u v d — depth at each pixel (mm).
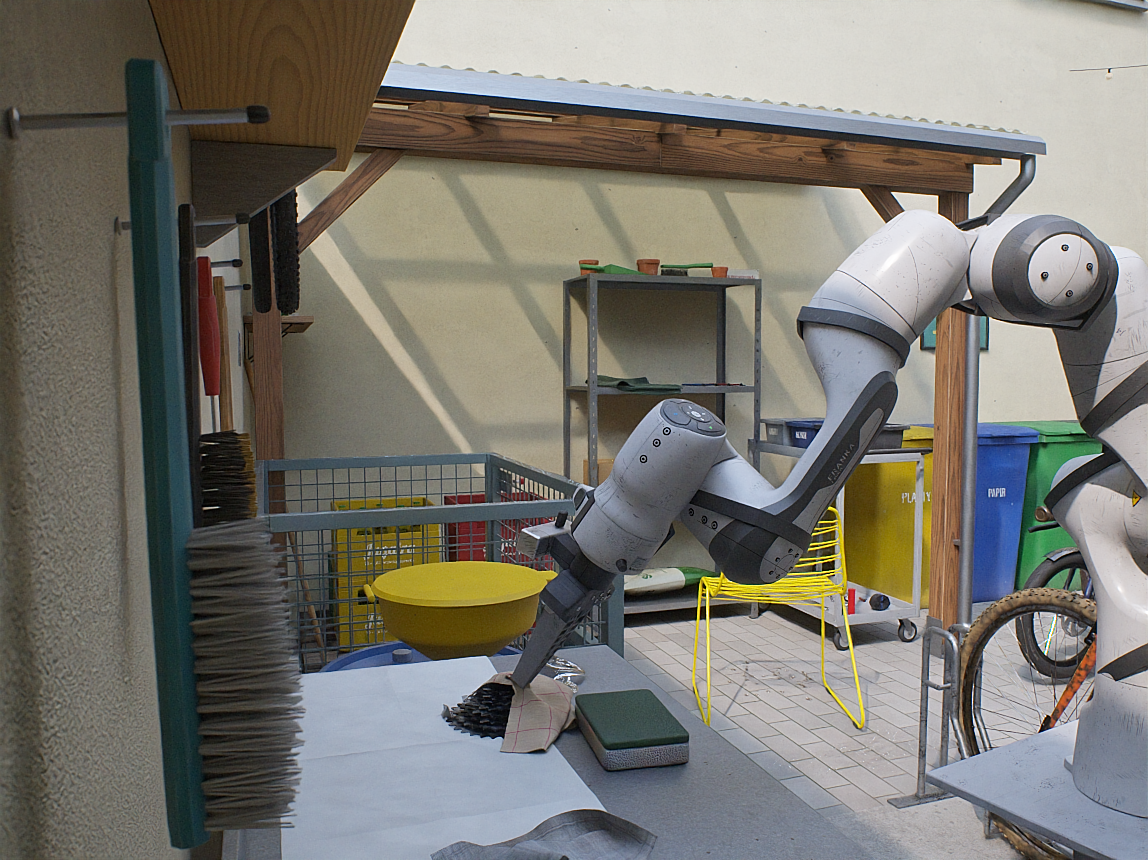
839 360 900
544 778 875
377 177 3018
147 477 267
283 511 2976
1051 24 5443
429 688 1126
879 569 4595
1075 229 835
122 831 412
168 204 265
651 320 4708
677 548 4843
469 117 3078
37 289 288
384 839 759
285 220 1807
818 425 4127
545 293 4514
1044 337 5574
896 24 5079
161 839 547
